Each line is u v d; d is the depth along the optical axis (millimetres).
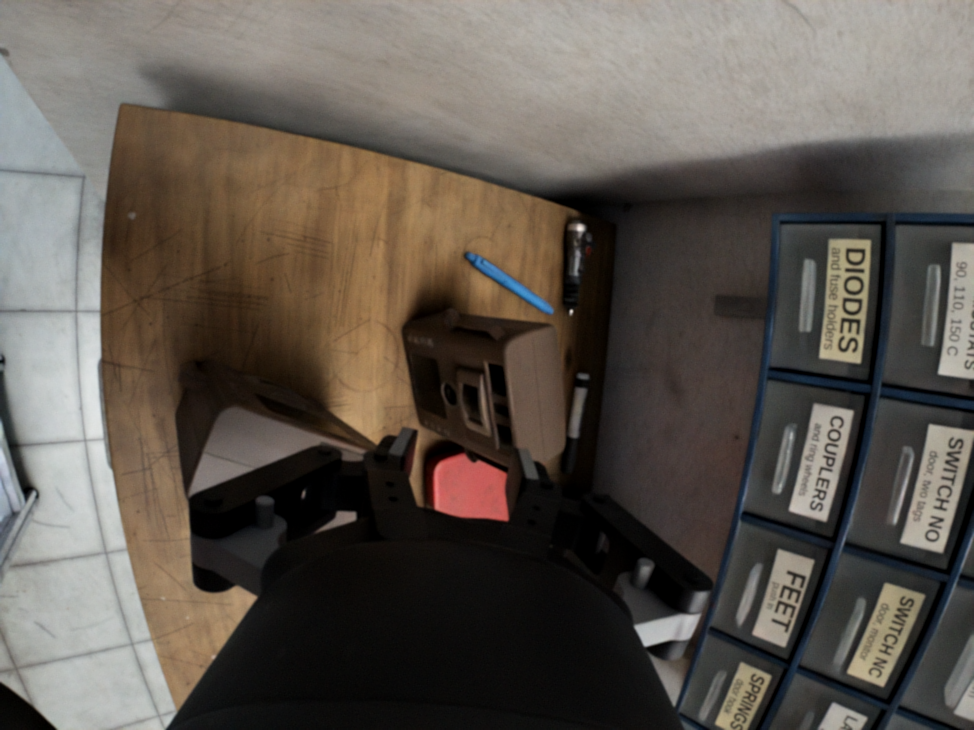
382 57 230
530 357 290
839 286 257
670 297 527
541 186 525
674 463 523
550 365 305
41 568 690
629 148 363
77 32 156
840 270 256
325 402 330
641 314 559
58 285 710
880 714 212
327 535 90
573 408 544
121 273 218
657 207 535
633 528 123
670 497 525
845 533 247
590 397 579
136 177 215
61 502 733
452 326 328
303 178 294
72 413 753
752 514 306
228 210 261
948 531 196
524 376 288
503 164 445
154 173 223
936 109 184
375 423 364
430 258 383
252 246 277
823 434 265
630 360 573
